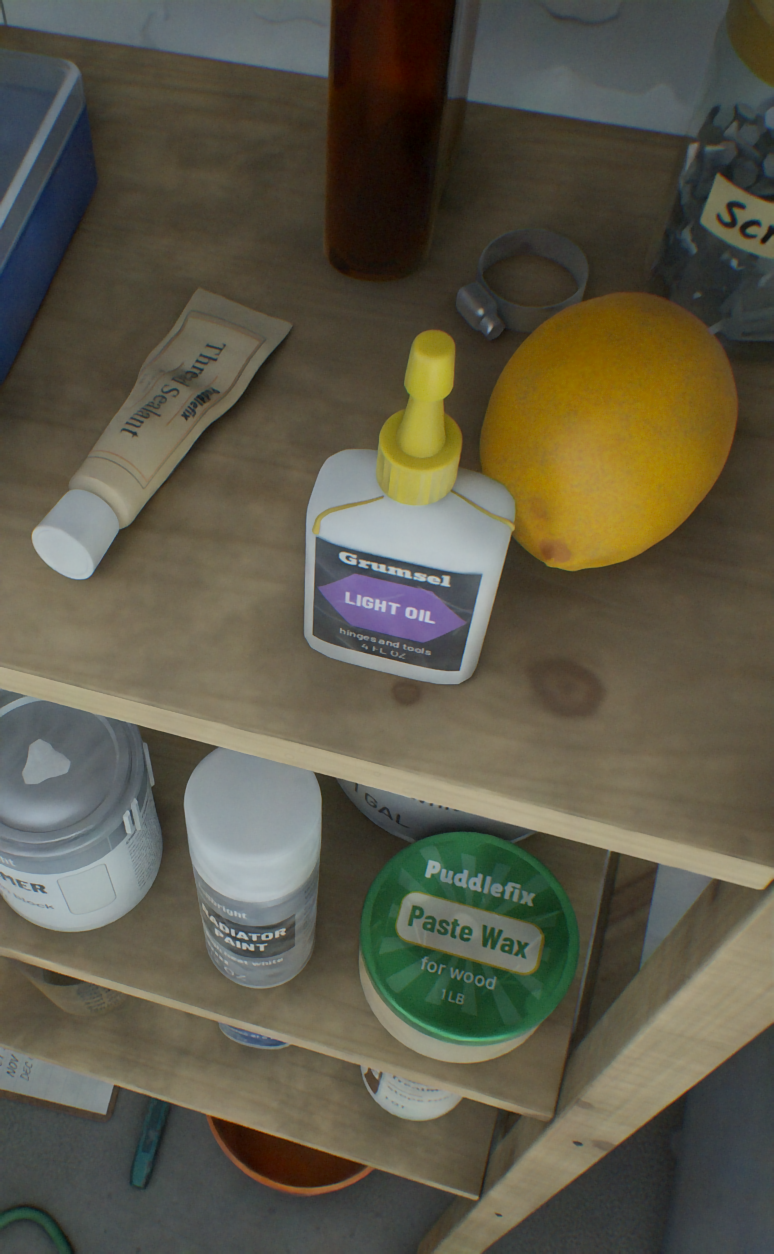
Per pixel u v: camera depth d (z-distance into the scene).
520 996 0.709
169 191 0.540
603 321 0.407
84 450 0.485
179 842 0.826
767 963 0.458
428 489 0.357
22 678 0.451
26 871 0.718
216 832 0.611
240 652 0.444
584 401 0.396
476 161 0.536
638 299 0.414
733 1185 1.373
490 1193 0.989
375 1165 1.048
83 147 0.515
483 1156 1.040
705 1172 1.494
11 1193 1.670
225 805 0.616
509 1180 0.924
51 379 0.501
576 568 0.419
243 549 0.462
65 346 0.507
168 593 0.456
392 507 0.370
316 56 0.598
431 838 0.750
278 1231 1.630
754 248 0.439
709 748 0.419
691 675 0.430
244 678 0.440
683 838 0.406
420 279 0.511
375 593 0.396
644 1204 1.617
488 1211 1.057
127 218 0.535
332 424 0.483
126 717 0.452
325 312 0.507
